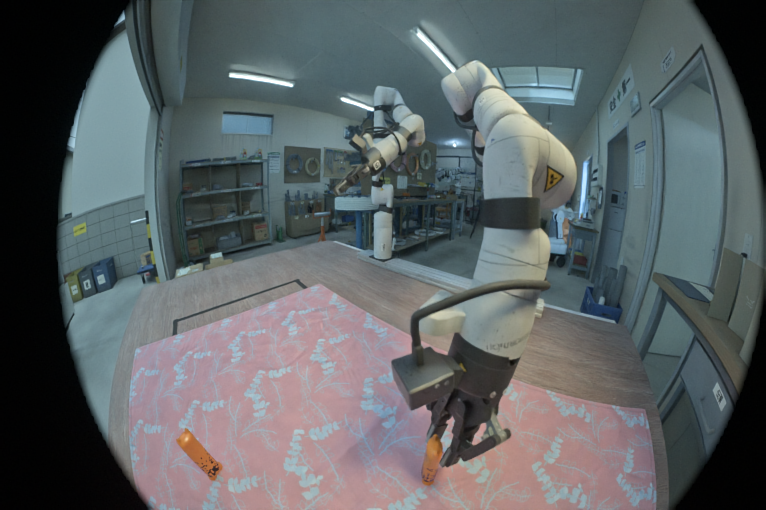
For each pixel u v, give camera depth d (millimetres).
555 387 354
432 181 4702
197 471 92
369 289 810
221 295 605
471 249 4146
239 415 240
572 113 3057
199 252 2478
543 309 681
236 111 2824
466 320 185
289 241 4041
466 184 6797
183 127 1962
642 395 227
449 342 538
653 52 467
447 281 839
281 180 4049
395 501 175
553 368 410
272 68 2168
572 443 215
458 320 188
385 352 492
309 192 4723
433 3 1328
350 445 254
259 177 3599
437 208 6878
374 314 651
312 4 1189
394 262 1022
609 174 2183
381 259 1031
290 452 216
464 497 178
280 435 239
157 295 448
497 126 172
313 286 788
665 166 800
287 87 2905
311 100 3705
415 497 182
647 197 1061
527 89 3149
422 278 905
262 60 1884
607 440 184
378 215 995
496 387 162
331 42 1905
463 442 182
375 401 353
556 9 968
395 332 571
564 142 5058
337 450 242
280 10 1126
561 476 165
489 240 183
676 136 642
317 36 1729
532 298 162
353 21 1574
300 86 2979
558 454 206
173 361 257
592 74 1660
